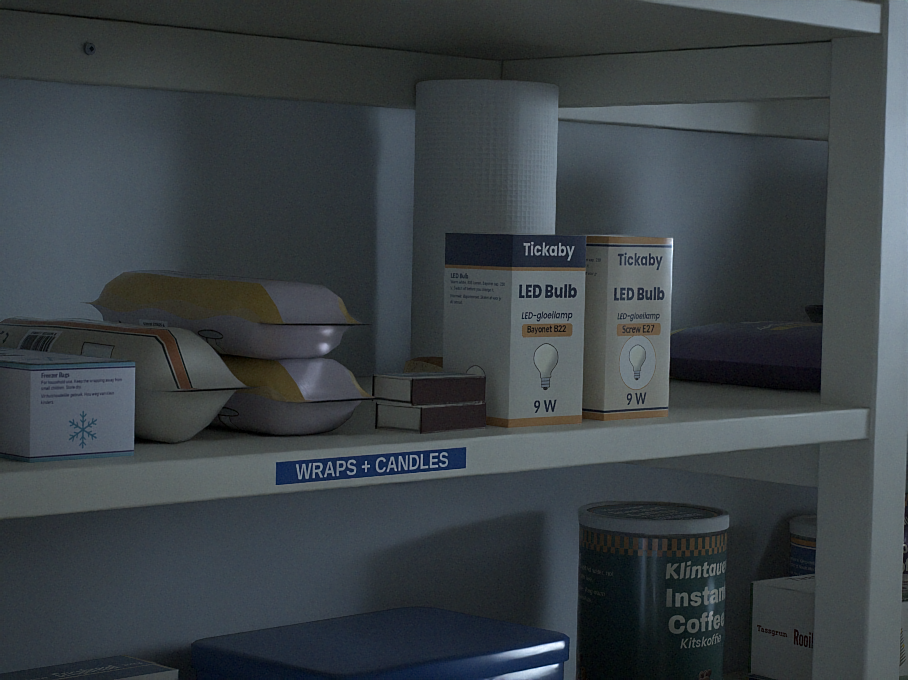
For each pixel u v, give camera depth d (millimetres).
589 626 1758
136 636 1535
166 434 1120
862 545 1481
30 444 1026
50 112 1461
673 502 1840
